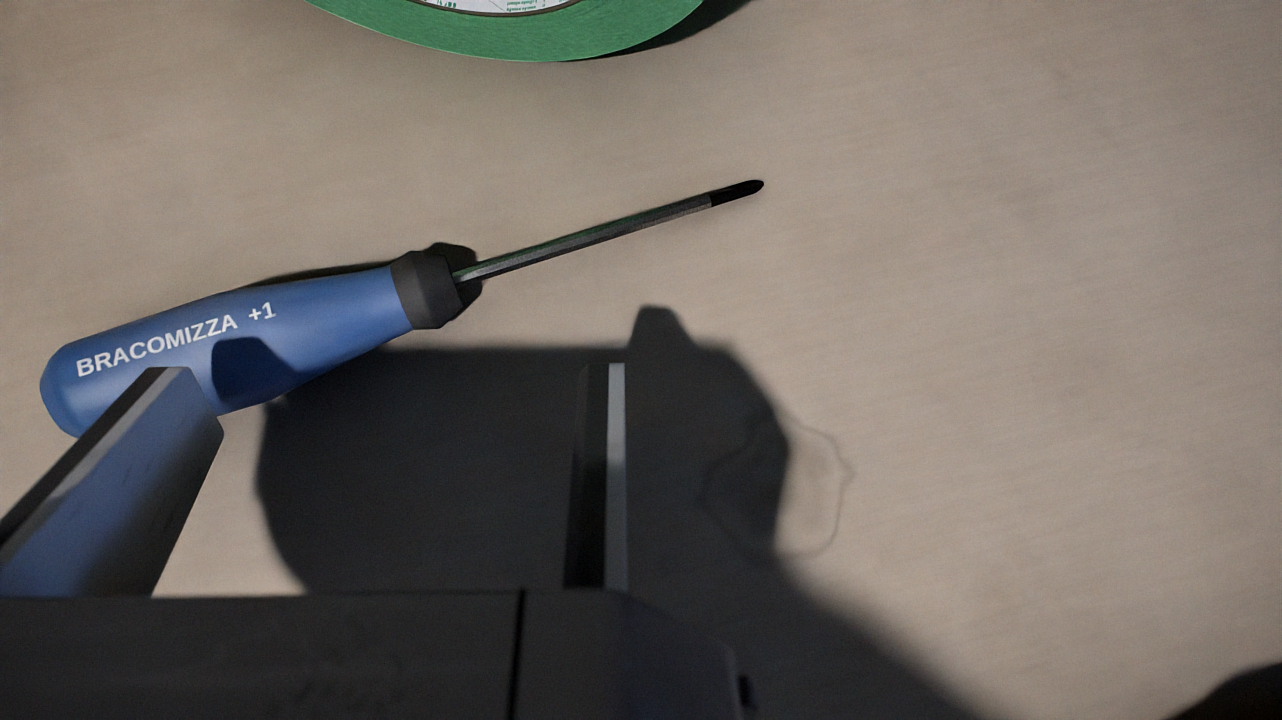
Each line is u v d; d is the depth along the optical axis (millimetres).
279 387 166
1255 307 196
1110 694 184
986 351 191
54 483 111
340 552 180
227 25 191
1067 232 195
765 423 187
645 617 84
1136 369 193
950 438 189
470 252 188
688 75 195
